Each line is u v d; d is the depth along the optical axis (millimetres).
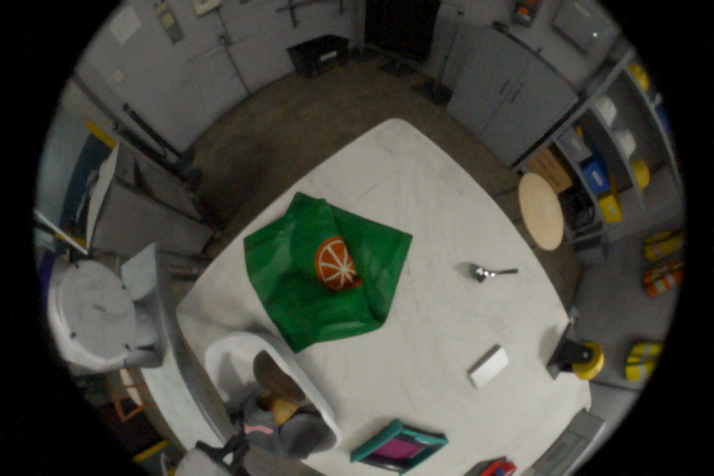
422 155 364
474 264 302
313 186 343
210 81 1007
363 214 328
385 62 1620
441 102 1409
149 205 474
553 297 272
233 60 1008
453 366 250
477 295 286
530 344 246
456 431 196
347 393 240
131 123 566
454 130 1313
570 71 382
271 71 1413
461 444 177
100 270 72
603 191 510
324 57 1346
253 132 1313
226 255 306
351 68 1567
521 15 347
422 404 228
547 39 350
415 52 1199
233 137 1310
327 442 165
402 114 1345
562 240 1051
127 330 85
